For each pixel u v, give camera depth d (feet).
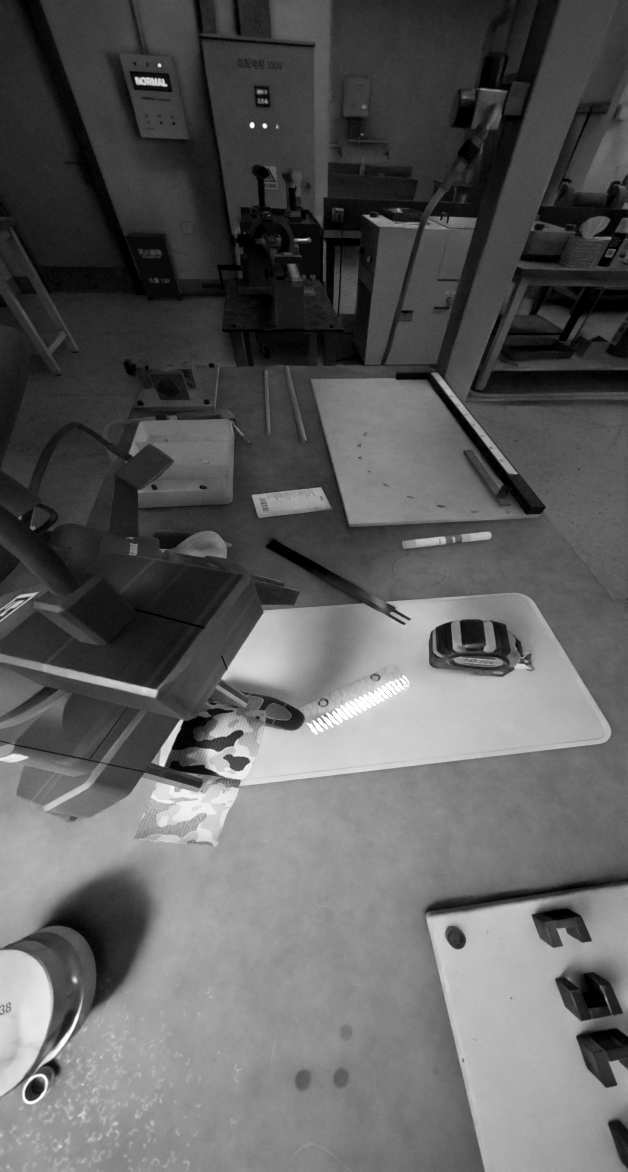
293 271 4.169
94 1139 0.758
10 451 6.767
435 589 1.714
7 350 0.237
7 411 0.204
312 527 1.952
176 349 10.101
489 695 1.388
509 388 9.266
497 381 9.511
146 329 10.993
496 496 2.085
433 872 1.053
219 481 2.161
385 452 2.383
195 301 12.905
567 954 0.926
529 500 2.017
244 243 4.826
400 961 0.937
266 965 0.924
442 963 0.908
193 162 10.556
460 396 3.376
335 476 2.249
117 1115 0.777
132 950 0.933
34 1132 0.761
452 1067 0.833
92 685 0.259
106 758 0.567
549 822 1.141
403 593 1.692
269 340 9.454
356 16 14.462
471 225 6.883
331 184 17.462
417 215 6.927
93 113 9.633
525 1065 0.812
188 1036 0.848
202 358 9.775
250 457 2.346
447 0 14.366
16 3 8.348
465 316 2.780
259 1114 0.784
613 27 11.044
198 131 10.075
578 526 5.998
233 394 2.890
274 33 8.889
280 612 1.592
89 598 0.241
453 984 0.886
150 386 2.810
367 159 17.836
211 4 8.389
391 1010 0.884
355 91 15.566
